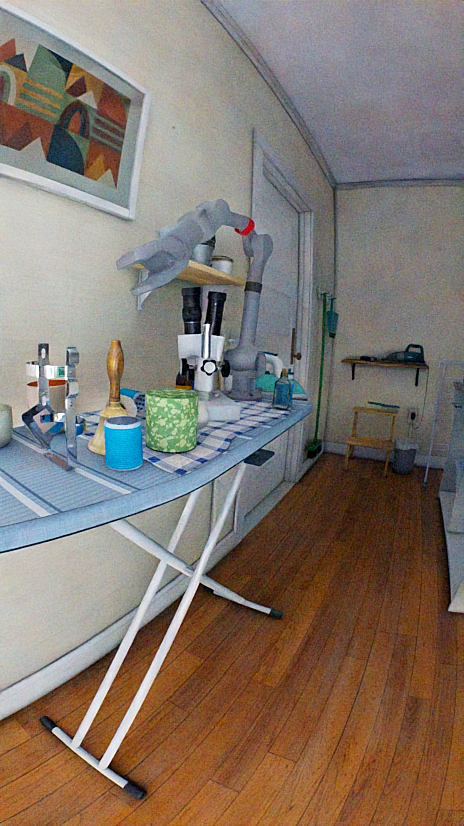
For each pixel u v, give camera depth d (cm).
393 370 271.3
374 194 270.7
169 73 86.8
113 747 39.8
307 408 85.9
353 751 41.0
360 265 283.5
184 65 92.3
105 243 77.6
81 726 44.4
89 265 74.4
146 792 30.5
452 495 182.2
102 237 76.6
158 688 67.4
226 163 122.0
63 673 63.3
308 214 222.4
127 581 90.4
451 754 29.2
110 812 23.2
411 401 262.8
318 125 195.2
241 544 154.7
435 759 29.8
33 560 62.9
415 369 260.7
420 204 248.6
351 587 116.3
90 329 76.6
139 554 95.2
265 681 71.4
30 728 42.8
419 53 104.8
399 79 129.9
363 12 89.3
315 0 88.5
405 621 89.9
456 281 237.5
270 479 213.3
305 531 166.6
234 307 135.7
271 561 139.8
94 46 61.0
